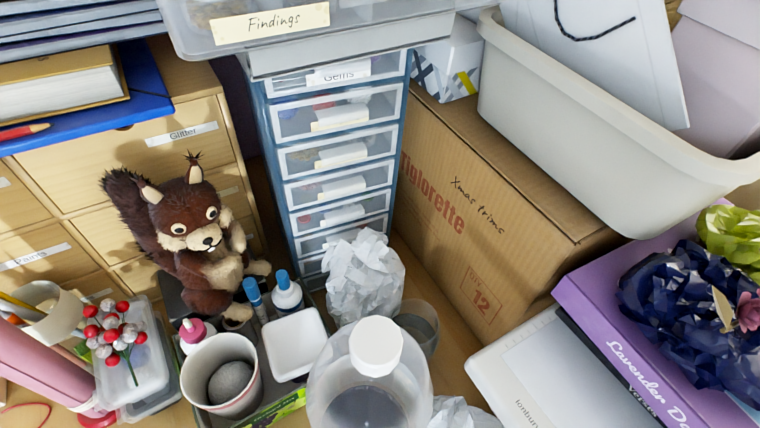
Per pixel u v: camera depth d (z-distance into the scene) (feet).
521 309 1.478
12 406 1.583
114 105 1.170
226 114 1.413
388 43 0.924
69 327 1.442
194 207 1.201
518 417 1.077
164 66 1.392
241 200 1.746
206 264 1.346
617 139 0.986
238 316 1.548
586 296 1.105
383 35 0.902
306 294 1.782
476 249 1.603
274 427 1.590
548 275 1.281
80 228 1.432
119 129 1.270
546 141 1.206
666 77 0.939
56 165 1.237
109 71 1.110
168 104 1.188
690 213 1.083
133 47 1.397
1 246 1.327
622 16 0.974
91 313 1.381
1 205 1.235
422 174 1.765
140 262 1.692
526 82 1.179
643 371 1.002
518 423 1.068
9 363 1.112
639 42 0.962
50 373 1.244
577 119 1.069
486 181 1.384
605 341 1.086
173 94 1.284
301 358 1.479
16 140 1.047
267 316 1.749
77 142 1.222
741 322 0.798
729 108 0.937
